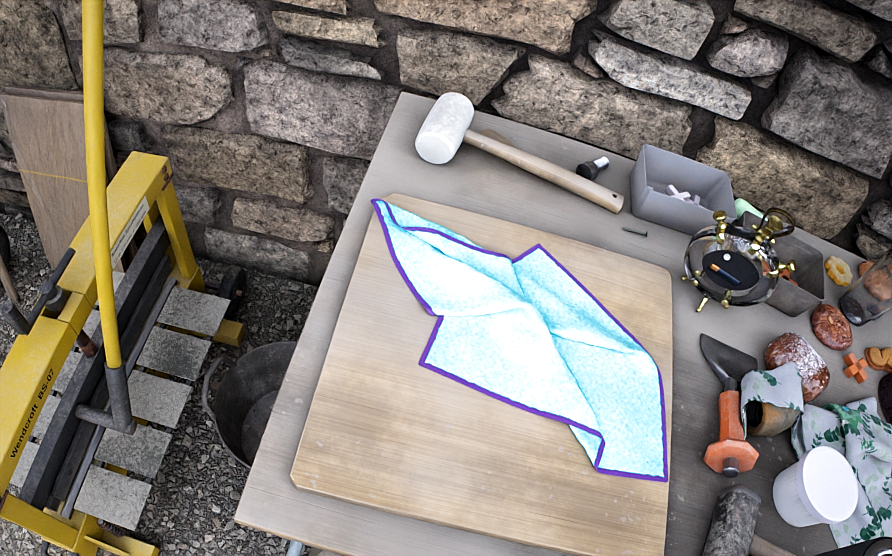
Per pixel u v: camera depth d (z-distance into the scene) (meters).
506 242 0.791
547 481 0.665
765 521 0.693
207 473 1.453
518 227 0.804
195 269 1.463
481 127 0.904
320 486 0.637
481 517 0.642
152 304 1.301
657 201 0.815
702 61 0.824
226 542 1.393
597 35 0.830
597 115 0.948
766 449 0.733
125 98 1.165
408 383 0.694
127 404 1.068
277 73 1.049
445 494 0.648
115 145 1.305
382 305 0.731
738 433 0.683
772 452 0.733
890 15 0.619
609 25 0.791
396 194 0.804
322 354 0.718
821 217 0.971
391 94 1.047
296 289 1.676
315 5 0.879
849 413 0.735
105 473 1.221
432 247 0.763
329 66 0.993
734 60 0.760
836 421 0.738
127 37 1.006
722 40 0.754
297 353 0.715
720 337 0.795
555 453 0.680
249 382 1.450
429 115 0.832
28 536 1.335
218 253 1.678
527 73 0.944
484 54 0.910
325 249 1.526
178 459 1.454
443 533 0.649
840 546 0.687
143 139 1.297
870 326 0.851
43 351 0.923
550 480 0.666
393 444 0.664
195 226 1.607
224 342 1.585
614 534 0.649
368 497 0.638
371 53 0.991
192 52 1.047
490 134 0.886
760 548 0.644
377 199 0.774
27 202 1.633
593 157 0.908
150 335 1.358
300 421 0.682
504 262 0.758
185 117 1.193
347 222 0.799
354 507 0.650
